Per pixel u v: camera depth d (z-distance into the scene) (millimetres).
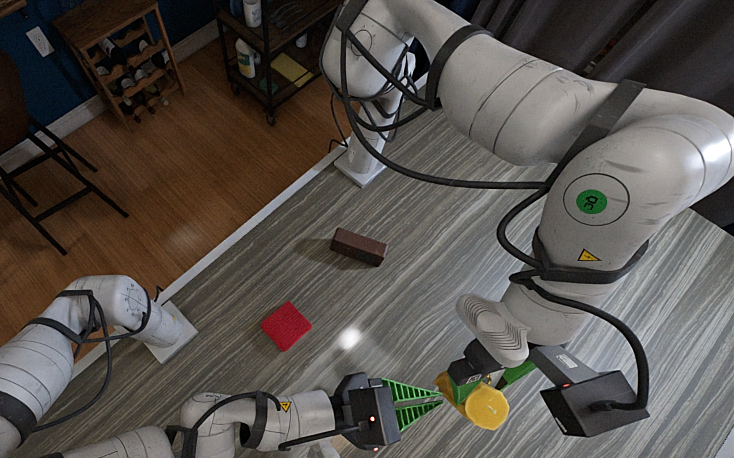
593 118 226
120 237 1789
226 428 411
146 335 695
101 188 1884
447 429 790
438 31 297
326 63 385
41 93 1767
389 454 775
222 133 1988
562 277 269
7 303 1686
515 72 255
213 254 939
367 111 573
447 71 293
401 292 894
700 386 810
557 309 298
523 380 821
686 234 932
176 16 1965
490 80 265
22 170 1625
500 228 278
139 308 607
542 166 1007
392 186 993
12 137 1185
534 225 948
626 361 831
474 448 777
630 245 221
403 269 913
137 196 1865
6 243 1789
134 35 1806
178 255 1753
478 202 973
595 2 1060
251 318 878
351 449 780
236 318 879
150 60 1863
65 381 420
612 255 234
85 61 1732
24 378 364
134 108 1940
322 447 442
